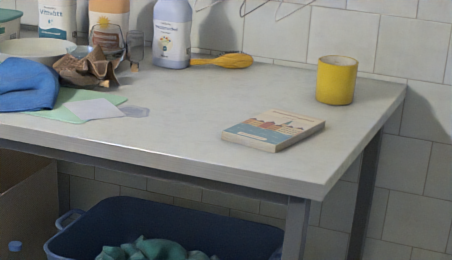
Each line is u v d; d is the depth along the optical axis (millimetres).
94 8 2112
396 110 2046
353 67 1827
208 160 1596
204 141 1679
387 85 1992
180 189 2415
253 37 2141
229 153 1625
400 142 2072
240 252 2299
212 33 2188
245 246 2288
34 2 2391
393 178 2116
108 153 1679
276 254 2108
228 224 2292
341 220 2227
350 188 2180
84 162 1768
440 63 1952
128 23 2139
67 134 1713
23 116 1805
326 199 2223
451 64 1941
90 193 2563
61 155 1788
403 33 1965
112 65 1960
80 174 2553
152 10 2238
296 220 1592
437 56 1949
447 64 1945
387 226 2173
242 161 1591
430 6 1912
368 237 2210
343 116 1804
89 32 2156
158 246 2237
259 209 2326
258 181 1555
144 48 2258
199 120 1782
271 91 1948
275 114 1765
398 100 1937
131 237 2432
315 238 2282
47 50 2211
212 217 2306
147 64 2131
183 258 2227
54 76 1897
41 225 2416
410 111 2030
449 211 2080
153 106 1858
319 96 1875
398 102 1942
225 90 1953
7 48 2192
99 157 1746
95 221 2356
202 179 1657
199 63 2082
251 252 2285
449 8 1893
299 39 2089
